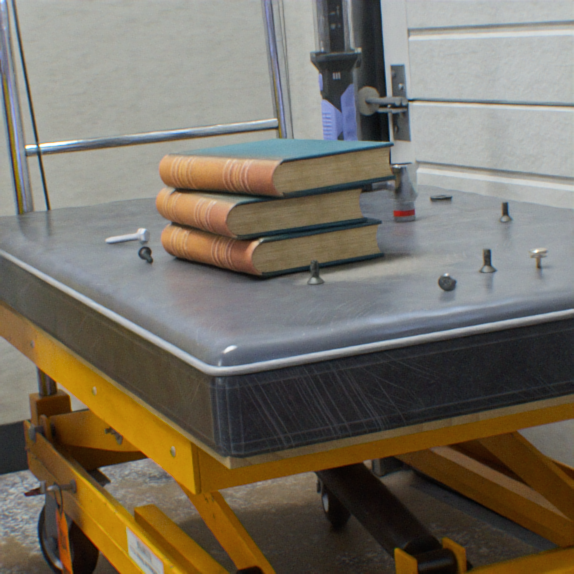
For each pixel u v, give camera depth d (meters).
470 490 1.831
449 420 1.197
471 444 1.897
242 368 1.113
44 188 2.082
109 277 1.454
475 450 1.889
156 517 1.701
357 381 1.153
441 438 1.341
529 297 1.216
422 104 2.262
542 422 1.380
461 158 2.182
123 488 2.516
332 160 1.377
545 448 2.093
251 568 1.413
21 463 2.661
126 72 2.656
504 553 2.086
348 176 1.390
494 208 1.713
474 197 1.825
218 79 2.732
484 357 1.193
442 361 1.179
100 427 1.785
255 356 1.123
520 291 1.227
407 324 1.171
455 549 1.493
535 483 1.625
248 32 2.746
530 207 1.702
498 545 2.119
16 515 2.420
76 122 2.629
